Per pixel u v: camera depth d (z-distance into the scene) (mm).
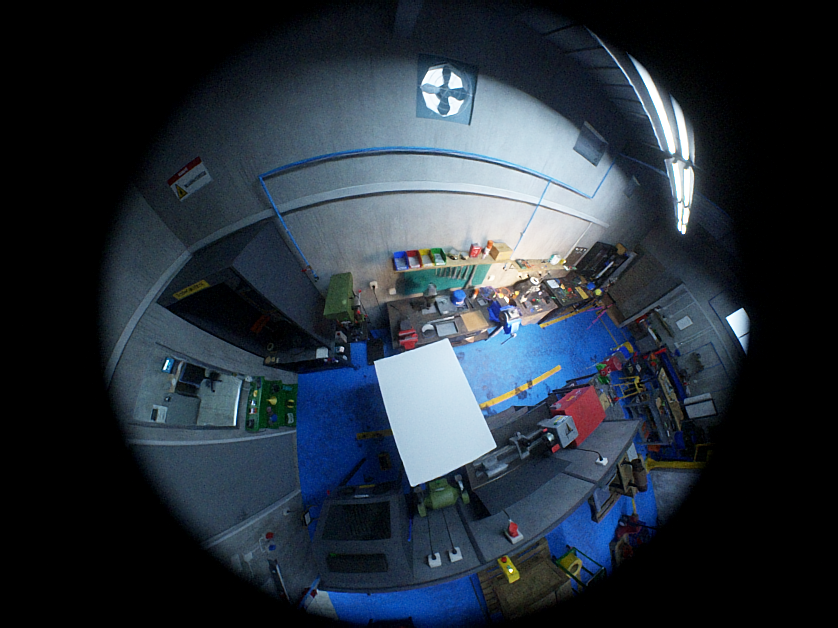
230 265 495
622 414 1082
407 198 1051
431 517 810
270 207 750
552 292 2489
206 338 754
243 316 1253
